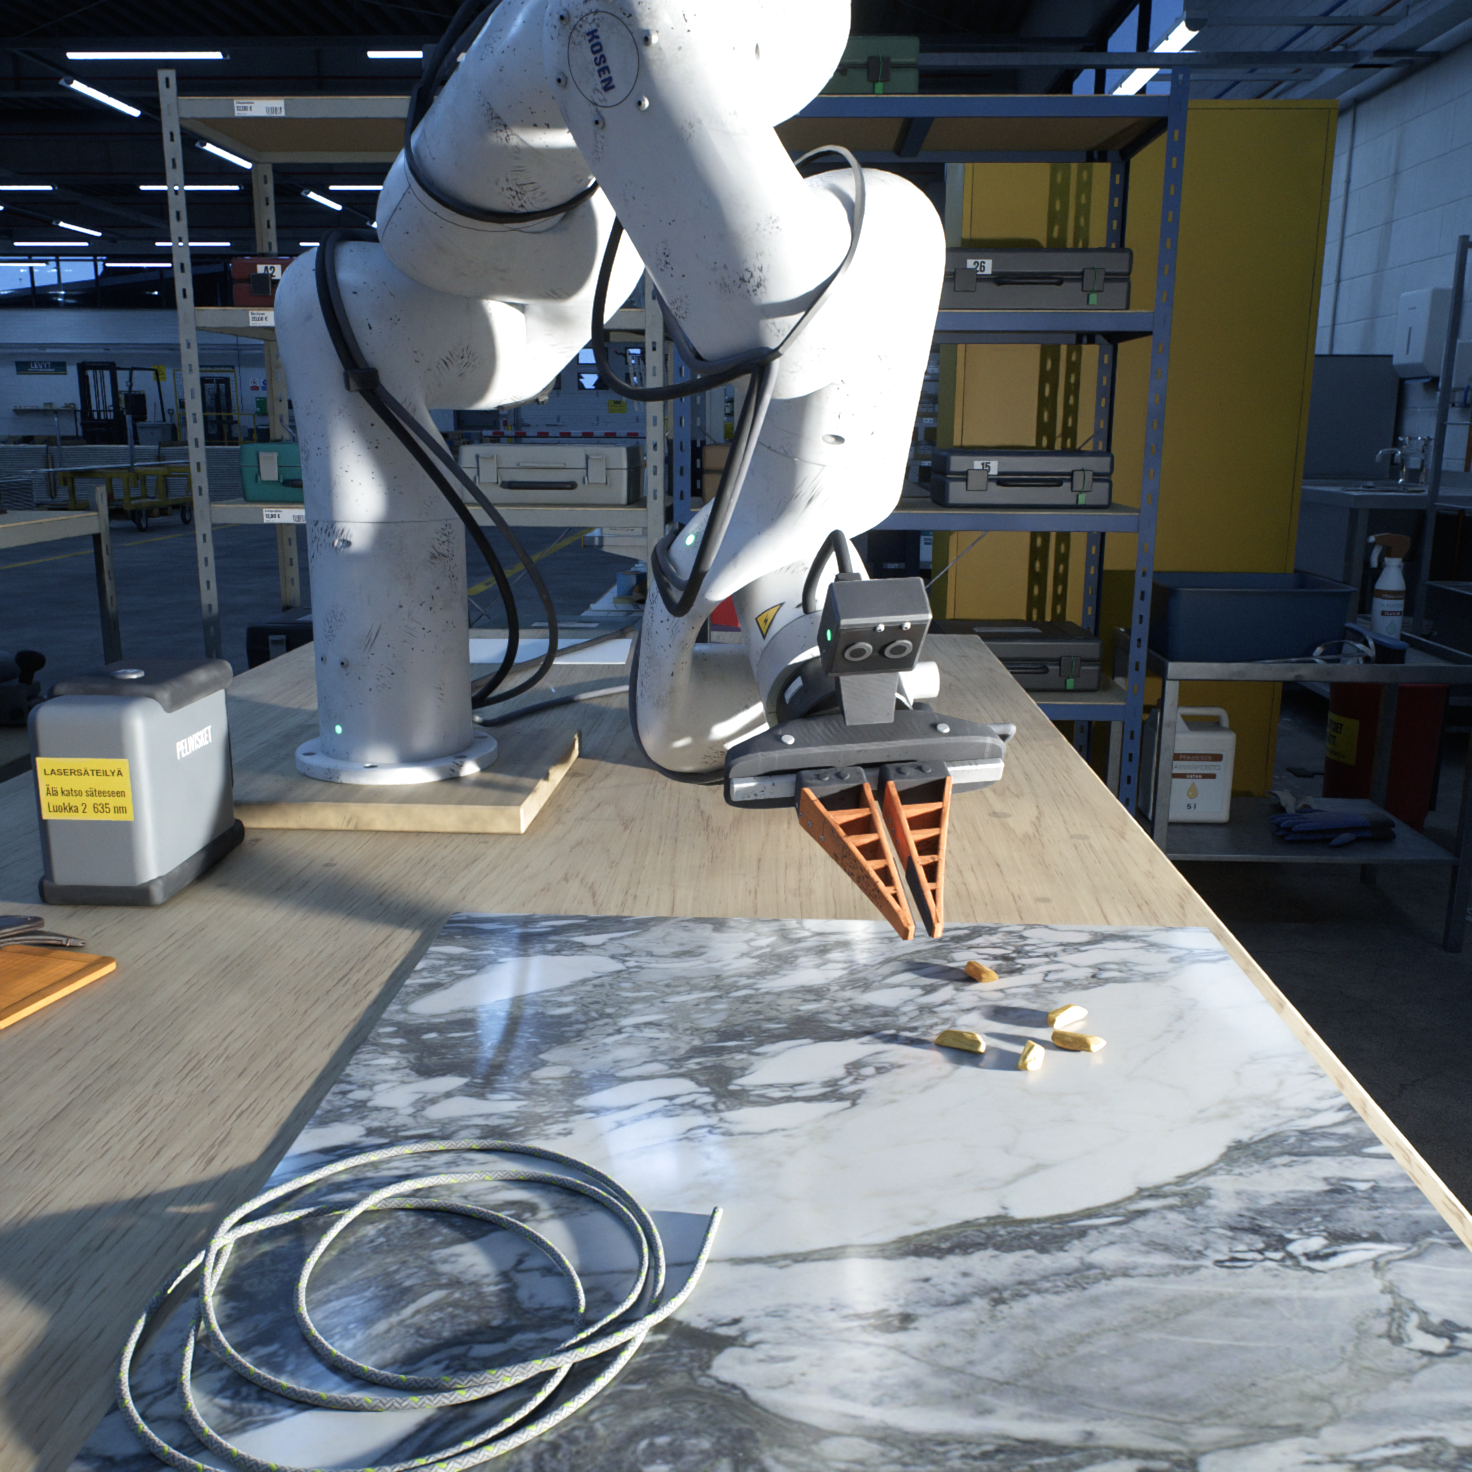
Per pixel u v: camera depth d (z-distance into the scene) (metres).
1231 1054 0.514
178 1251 0.391
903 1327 0.358
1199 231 3.415
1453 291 4.414
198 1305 0.360
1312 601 3.004
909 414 0.673
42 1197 0.417
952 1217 0.408
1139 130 2.909
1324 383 5.856
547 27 0.564
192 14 16.046
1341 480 5.802
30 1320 0.360
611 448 2.950
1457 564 5.281
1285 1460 0.313
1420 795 3.833
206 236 28.205
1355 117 6.458
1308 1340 0.354
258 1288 0.372
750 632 0.714
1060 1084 0.490
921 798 0.628
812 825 0.614
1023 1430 0.322
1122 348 3.485
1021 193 3.412
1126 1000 0.562
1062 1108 0.473
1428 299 5.401
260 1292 0.371
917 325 0.638
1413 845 3.071
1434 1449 0.317
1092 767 3.734
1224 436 3.524
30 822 0.802
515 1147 0.441
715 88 0.542
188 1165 0.436
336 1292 0.371
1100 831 0.798
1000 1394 0.334
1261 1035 0.530
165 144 2.748
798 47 0.601
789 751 0.623
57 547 12.123
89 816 0.650
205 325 2.827
